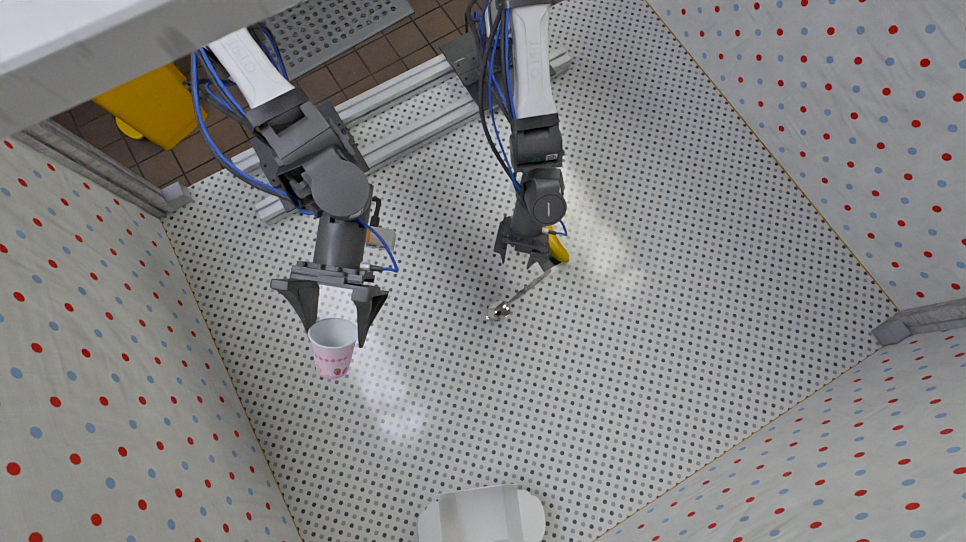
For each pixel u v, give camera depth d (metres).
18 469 0.449
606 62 1.125
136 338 0.727
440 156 1.065
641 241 1.013
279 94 0.536
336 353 0.577
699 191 1.042
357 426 0.920
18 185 0.660
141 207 0.970
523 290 0.979
